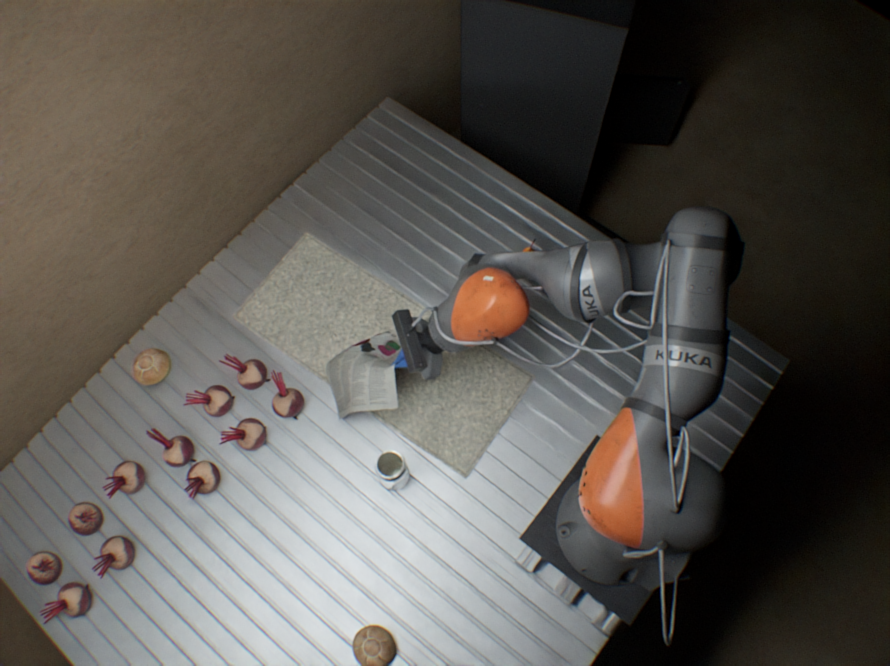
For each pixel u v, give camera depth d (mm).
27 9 1162
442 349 1347
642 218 2767
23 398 1794
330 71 2027
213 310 1675
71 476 1494
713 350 1053
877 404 2436
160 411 1558
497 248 1727
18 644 2106
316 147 2219
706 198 2807
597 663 2098
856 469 2338
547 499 1486
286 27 1759
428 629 1367
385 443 1527
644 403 1052
